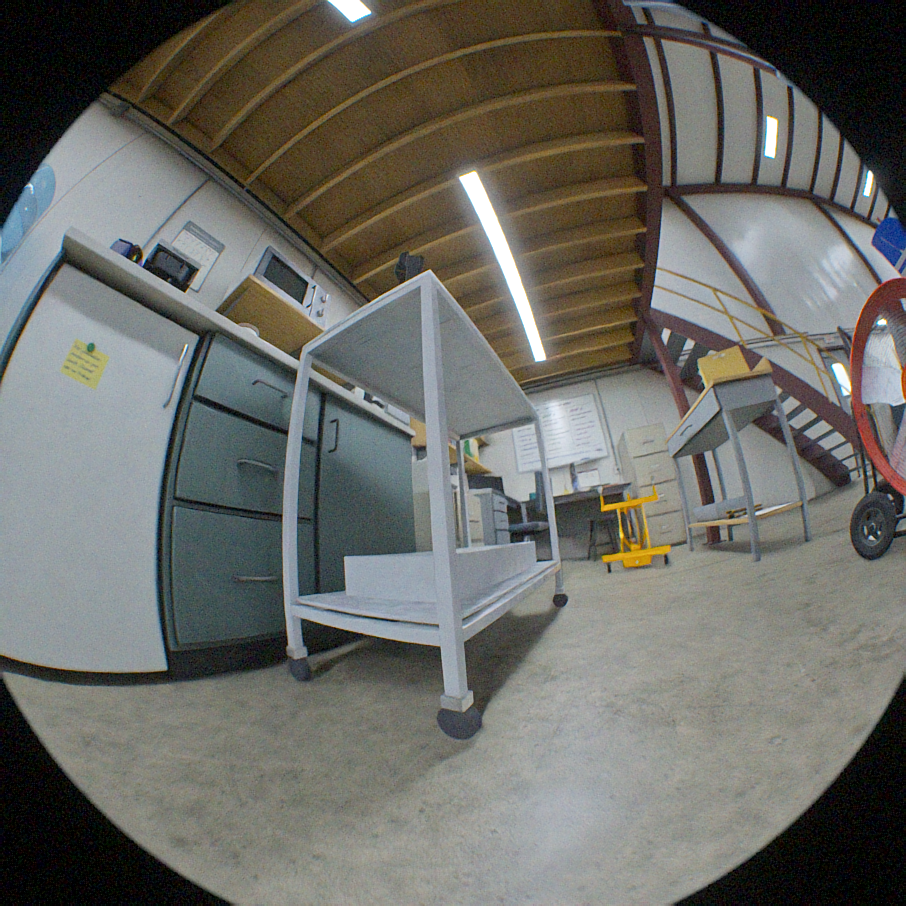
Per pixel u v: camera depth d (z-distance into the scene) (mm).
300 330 1262
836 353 1946
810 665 154
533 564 1129
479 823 152
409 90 843
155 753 117
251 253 1277
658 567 1591
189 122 515
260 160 1066
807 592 375
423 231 1939
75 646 154
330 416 996
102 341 321
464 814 170
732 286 3245
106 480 334
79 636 174
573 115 965
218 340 609
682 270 3717
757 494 2476
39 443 181
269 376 769
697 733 196
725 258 3273
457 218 1843
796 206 2251
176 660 381
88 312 270
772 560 796
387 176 1443
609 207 1648
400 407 1199
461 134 1178
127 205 471
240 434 657
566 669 560
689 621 615
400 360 933
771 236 2798
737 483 2643
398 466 1348
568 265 2280
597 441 3551
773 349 2604
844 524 611
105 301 308
